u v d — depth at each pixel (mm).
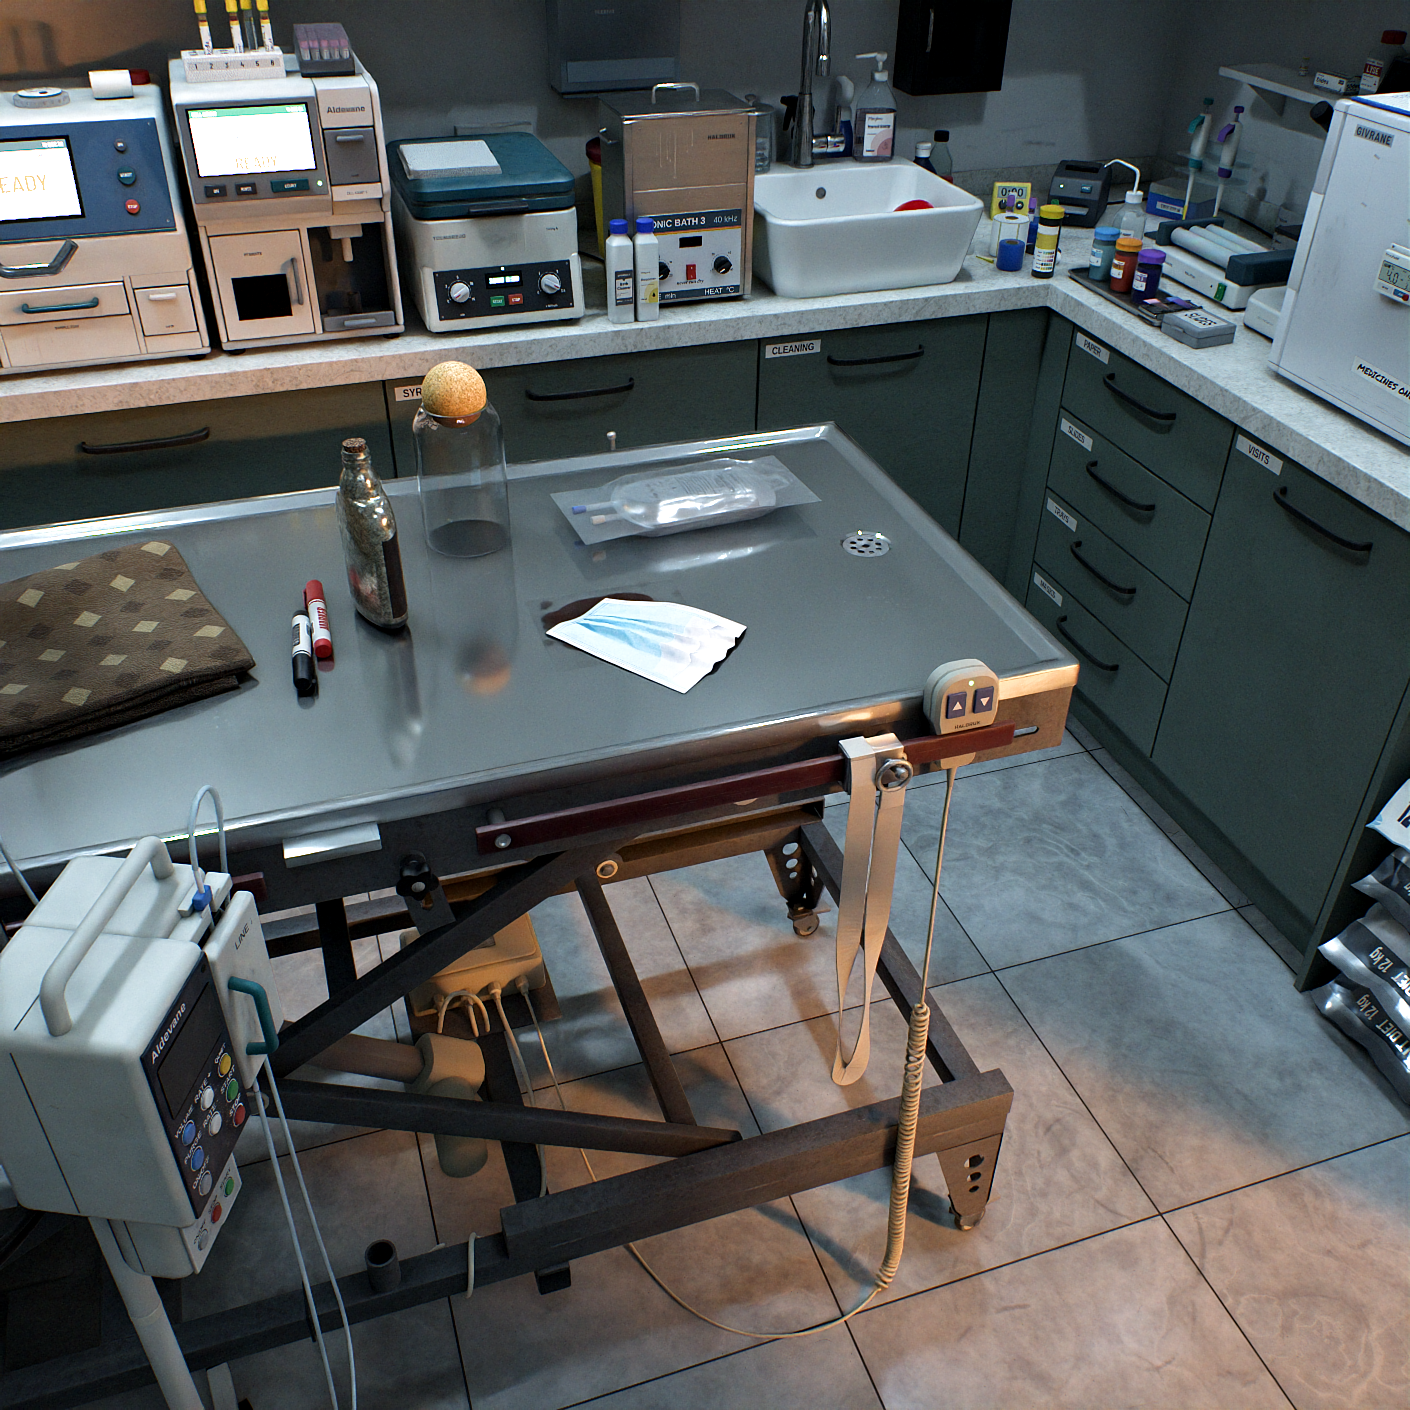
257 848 1159
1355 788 2091
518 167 2286
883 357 2549
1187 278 2562
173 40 2433
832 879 2117
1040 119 3059
